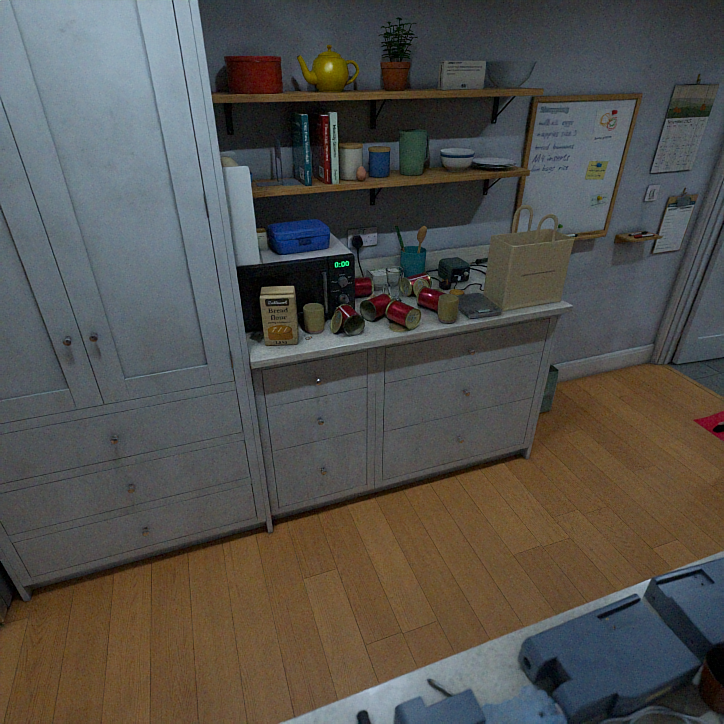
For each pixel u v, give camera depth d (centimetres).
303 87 195.5
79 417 167.1
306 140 186.0
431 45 204.0
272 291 178.2
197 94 133.8
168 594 199.2
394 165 223.1
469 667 86.3
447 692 82.3
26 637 184.7
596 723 79.0
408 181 205.9
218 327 168.3
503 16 208.1
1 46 116.3
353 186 199.0
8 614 192.5
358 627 187.4
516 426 250.7
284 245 192.0
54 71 122.2
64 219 137.5
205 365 173.8
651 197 281.9
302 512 235.5
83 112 128.0
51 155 129.5
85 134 130.4
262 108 194.2
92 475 179.6
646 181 276.2
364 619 189.8
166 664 176.0
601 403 310.9
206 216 149.7
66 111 126.8
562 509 236.6
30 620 190.3
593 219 274.9
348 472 226.0
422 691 83.1
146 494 191.6
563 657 81.5
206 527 210.3
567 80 231.5
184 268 155.7
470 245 257.4
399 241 234.4
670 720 79.4
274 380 188.5
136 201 142.0
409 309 193.2
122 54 125.0
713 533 224.4
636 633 84.9
